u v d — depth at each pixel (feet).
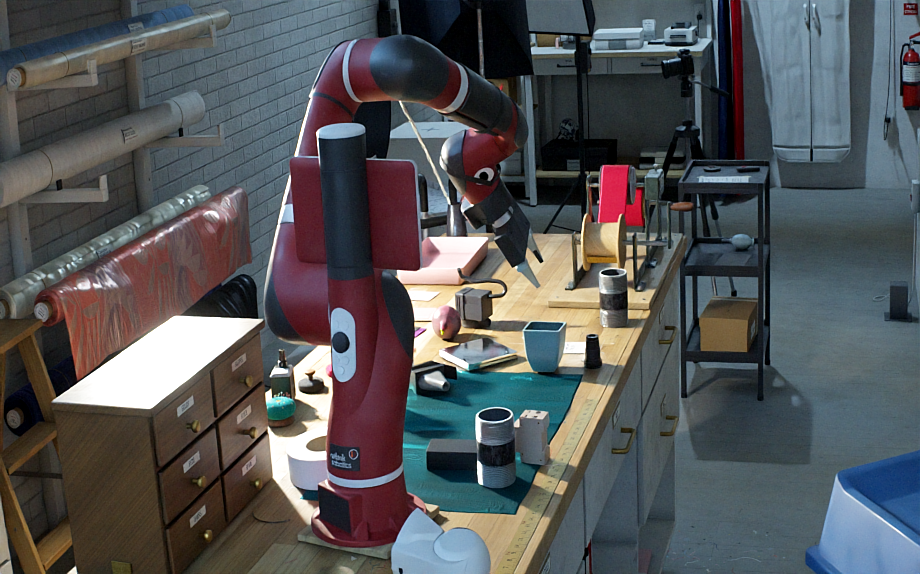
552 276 12.437
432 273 12.385
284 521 7.940
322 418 9.485
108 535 7.297
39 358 13.626
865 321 20.868
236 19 20.514
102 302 14.520
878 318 20.956
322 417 9.503
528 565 7.244
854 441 16.569
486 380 9.976
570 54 28.519
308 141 8.124
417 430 9.154
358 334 7.392
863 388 18.218
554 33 24.098
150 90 18.034
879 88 28.808
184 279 16.450
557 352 9.913
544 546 7.571
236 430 8.008
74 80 14.236
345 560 7.435
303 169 7.531
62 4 15.874
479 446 8.180
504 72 19.180
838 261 24.115
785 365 19.312
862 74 28.852
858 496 8.325
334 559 7.455
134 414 7.029
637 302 11.304
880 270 23.404
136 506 7.190
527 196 30.431
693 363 19.687
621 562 11.288
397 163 7.234
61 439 7.243
